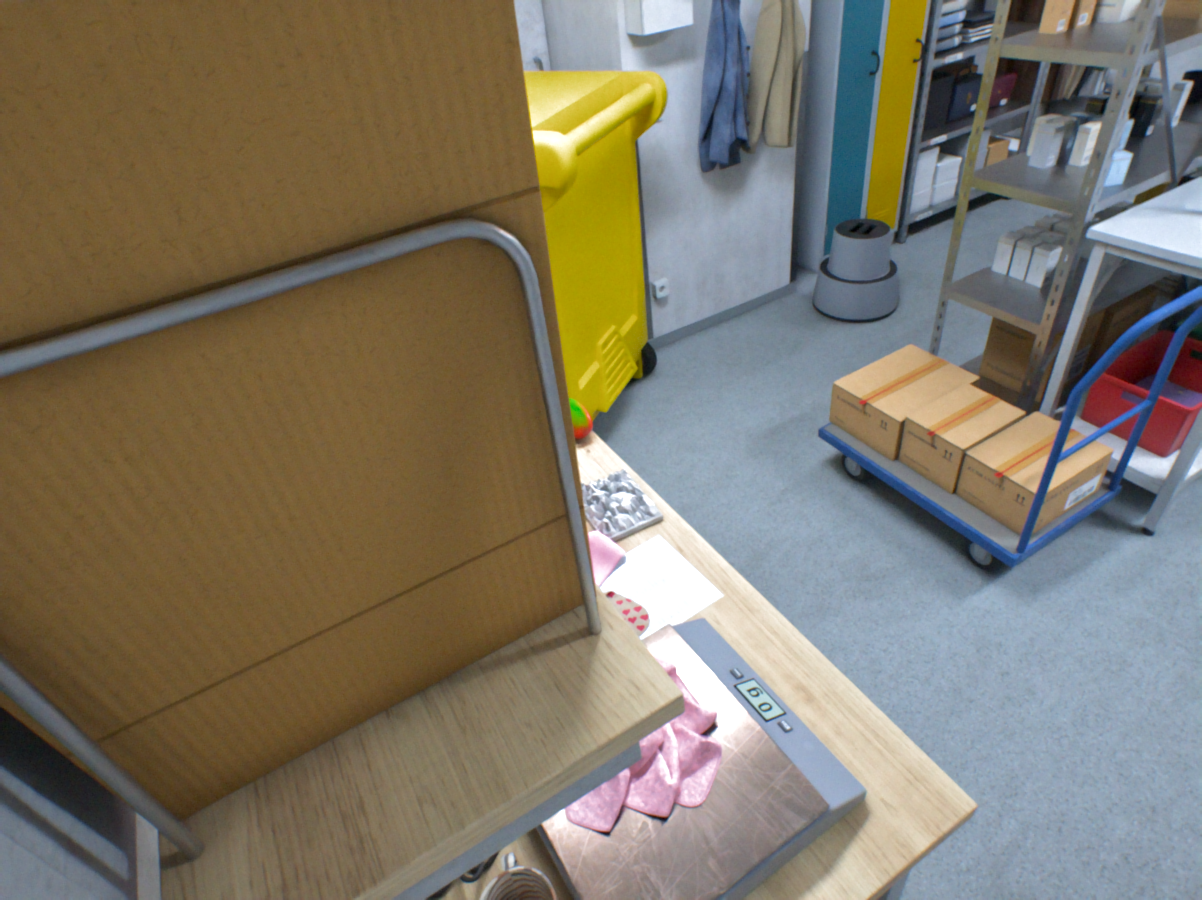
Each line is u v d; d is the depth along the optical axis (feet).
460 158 0.881
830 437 8.419
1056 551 7.499
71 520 0.870
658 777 2.786
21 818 1.016
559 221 7.526
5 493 0.816
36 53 0.637
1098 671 6.393
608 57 9.144
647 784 2.798
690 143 10.030
